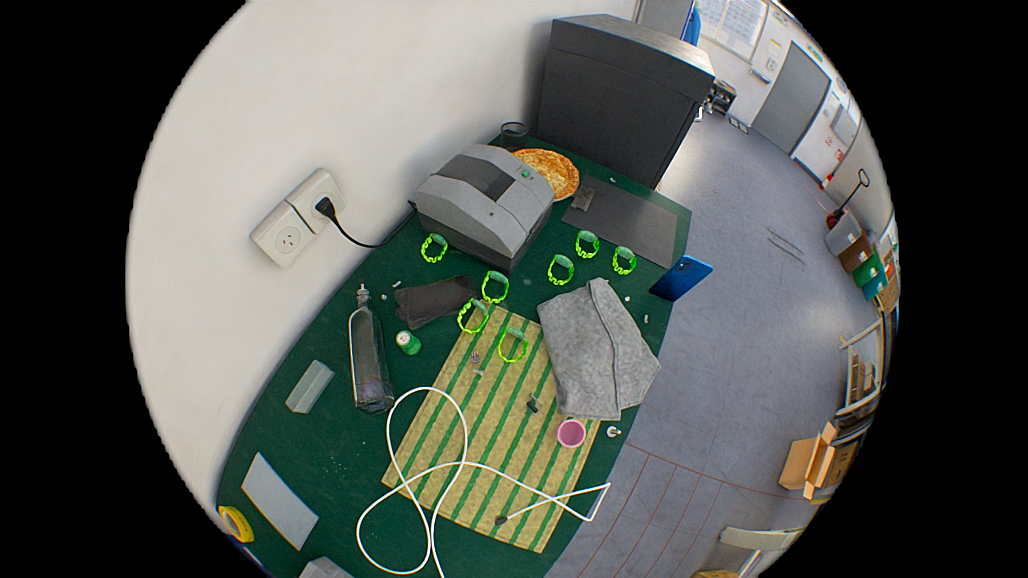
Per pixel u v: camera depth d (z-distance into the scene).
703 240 1.777
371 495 0.375
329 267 0.540
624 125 0.771
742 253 1.759
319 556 0.275
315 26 0.225
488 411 0.472
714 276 1.627
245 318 0.369
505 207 0.527
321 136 0.369
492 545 0.350
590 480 0.418
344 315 0.544
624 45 0.562
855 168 1.896
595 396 0.484
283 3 0.142
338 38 0.275
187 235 0.210
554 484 0.411
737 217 1.961
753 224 1.949
